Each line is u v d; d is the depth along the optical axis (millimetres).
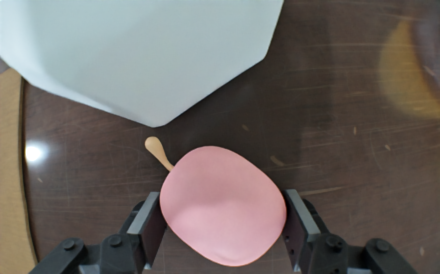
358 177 101
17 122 158
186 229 84
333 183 105
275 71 115
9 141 160
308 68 110
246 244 78
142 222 84
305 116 110
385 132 96
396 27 91
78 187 144
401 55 91
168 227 127
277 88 114
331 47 106
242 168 84
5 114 164
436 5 77
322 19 106
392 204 93
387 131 96
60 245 69
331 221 104
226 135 121
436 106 83
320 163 107
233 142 120
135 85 58
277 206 80
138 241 78
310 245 63
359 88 101
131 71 50
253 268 115
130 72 50
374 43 97
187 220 83
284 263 110
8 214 160
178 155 127
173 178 91
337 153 105
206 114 124
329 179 106
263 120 116
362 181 100
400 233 90
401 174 92
